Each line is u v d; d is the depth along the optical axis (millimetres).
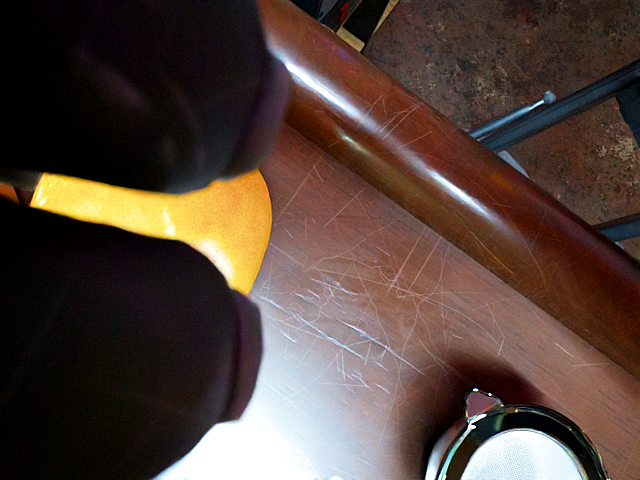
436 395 226
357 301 227
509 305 240
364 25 1295
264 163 229
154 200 159
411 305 231
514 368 236
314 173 233
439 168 221
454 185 222
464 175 222
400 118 220
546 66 1556
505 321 239
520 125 892
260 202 188
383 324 227
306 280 224
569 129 1533
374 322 226
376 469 216
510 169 232
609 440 239
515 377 235
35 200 170
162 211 159
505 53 1535
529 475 204
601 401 241
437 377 228
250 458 207
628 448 240
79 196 158
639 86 730
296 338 219
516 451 204
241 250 178
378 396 221
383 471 216
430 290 234
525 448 203
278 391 213
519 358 237
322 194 232
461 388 229
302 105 222
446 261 238
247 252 181
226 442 206
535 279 231
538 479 203
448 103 1468
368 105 218
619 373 246
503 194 224
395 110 220
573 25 1602
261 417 210
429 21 1502
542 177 1487
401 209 238
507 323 239
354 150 226
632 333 230
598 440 238
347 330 223
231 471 205
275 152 231
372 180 233
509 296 241
